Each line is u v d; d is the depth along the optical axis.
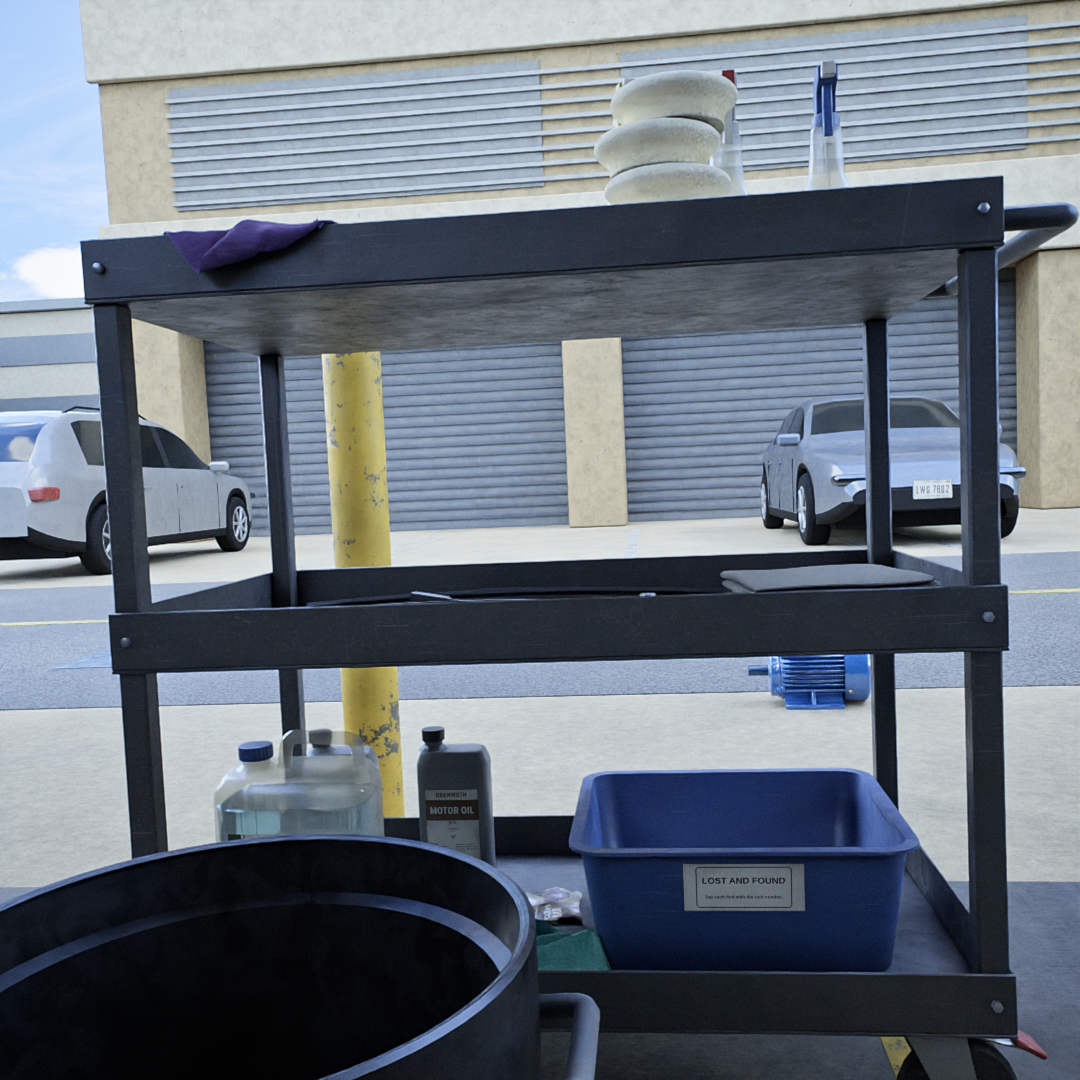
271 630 1.091
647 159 1.221
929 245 1.001
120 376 1.092
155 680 1.135
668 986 1.076
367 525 2.096
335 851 0.885
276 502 1.561
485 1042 0.591
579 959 1.230
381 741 2.127
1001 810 1.036
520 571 1.562
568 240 1.033
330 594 1.594
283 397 1.564
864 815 1.372
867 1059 1.300
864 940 1.167
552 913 1.360
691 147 1.226
